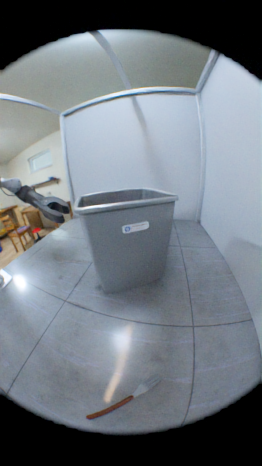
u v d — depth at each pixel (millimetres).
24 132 1334
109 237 270
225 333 185
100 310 316
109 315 300
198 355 162
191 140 610
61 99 858
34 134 1582
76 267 497
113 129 702
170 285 380
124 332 252
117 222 256
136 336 239
